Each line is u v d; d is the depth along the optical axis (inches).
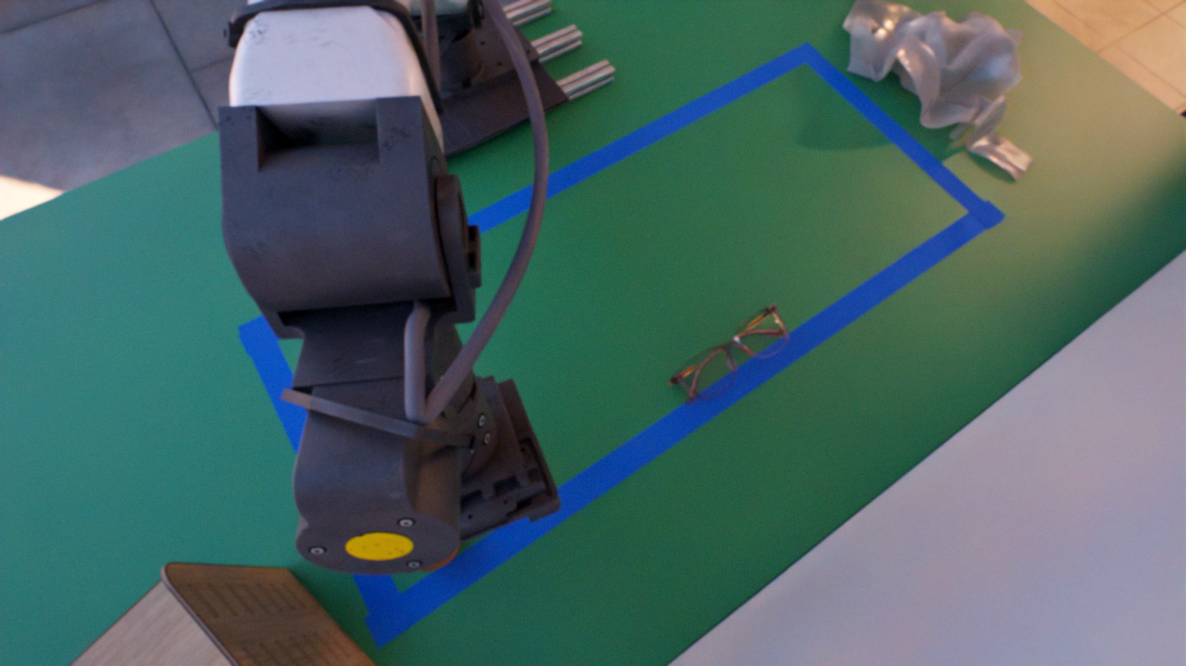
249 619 13.55
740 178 25.62
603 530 19.32
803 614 13.87
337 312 8.88
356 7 7.53
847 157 26.36
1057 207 25.66
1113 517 8.70
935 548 12.23
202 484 19.42
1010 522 10.96
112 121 63.46
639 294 23.04
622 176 25.41
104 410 20.31
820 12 30.33
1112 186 26.28
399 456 7.18
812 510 19.86
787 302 23.15
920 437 21.08
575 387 21.34
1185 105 71.00
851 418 21.27
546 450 20.34
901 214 25.16
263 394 20.77
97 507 18.99
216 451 19.88
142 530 18.76
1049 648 6.92
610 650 17.89
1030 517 10.59
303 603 17.03
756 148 26.37
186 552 18.55
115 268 22.59
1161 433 10.24
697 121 26.89
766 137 26.66
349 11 7.52
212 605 12.74
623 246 23.93
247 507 19.18
